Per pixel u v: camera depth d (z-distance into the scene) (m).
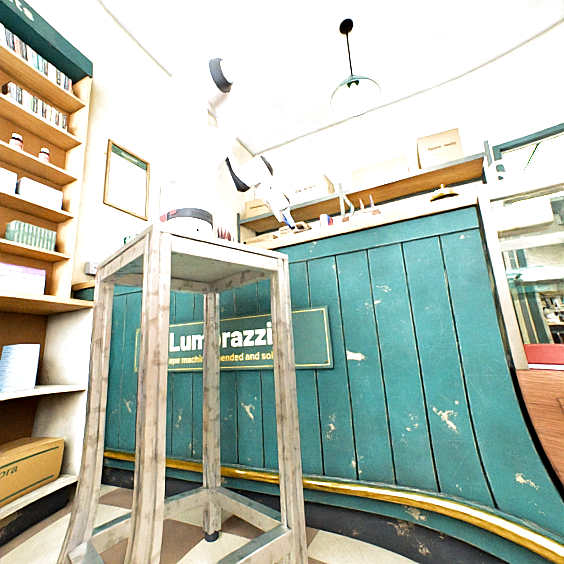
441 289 0.936
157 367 0.624
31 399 1.521
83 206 1.910
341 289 1.075
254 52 2.630
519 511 0.790
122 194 2.162
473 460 0.829
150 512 0.564
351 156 3.337
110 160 2.107
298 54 2.664
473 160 2.481
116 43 2.335
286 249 1.193
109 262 0.876
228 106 1.220
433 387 0.899
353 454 0.963
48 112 1.689
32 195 1.551
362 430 0.965
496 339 0.852
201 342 1.296
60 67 1.856
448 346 0.901
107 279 0.899
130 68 2.407
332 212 3.264
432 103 3.044
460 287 0.915
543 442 0.775
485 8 2.515
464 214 0.936
